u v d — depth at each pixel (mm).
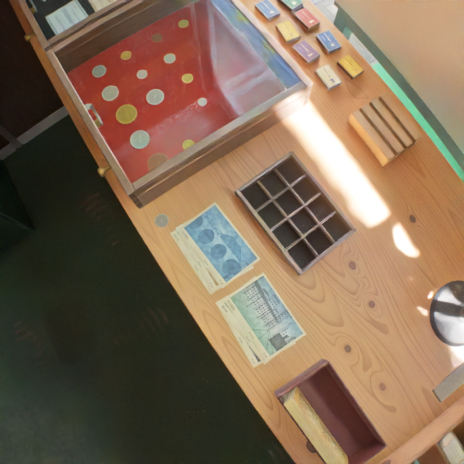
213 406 1514
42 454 1453
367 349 792
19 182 1693
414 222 847
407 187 863
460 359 786
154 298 1598
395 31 867
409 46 858
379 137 847
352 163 872
